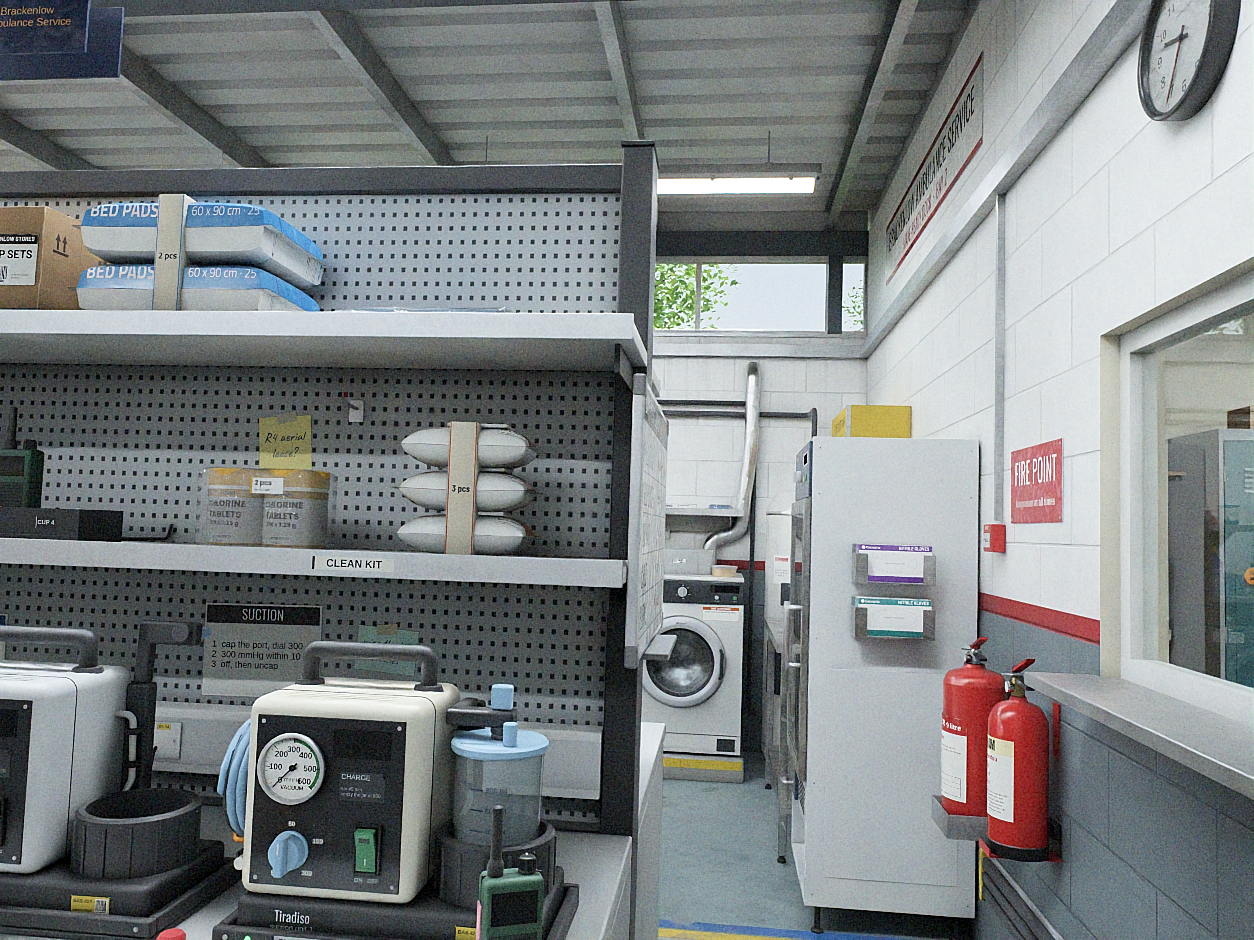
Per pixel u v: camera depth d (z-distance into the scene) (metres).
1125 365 2.115
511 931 0.851
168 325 1.254
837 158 5.096
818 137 4.856
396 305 1.499
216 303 1.283
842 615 3.128
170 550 1.200
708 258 5.910
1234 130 1.599
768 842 3.993
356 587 1.475
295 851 0.947
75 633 1.108
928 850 3.046
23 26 1.566
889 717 3.087
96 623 1.520
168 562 1.199
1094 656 2.138
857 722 3.098
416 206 1.506
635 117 4.368
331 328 1.227
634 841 1.398
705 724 5.005
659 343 5.812
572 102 4.509
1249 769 1.266
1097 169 2.193
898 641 3.102
